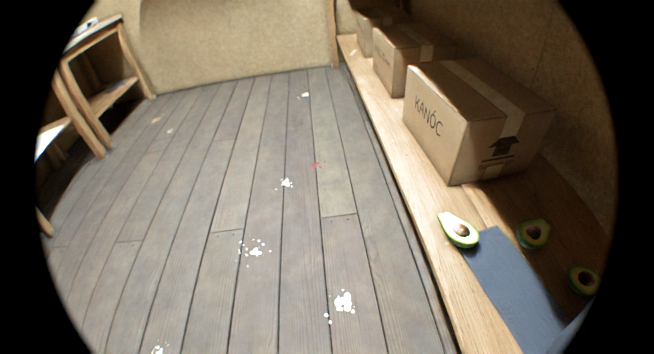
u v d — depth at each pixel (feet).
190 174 3.803
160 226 3.110
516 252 1.644
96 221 3.282
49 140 3.286
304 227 2.886
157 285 2.520
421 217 1.959
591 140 1.890
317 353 1.968
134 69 5.634
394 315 2.122
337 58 6.051
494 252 1.667
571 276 1.366
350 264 2.508
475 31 3.333
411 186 2.201
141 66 5.832
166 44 5.576
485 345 1.282
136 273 2.638
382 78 3.629
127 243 2.956
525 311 1.362
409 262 2.457
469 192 2.082
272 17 5.478
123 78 5.882
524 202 1.939
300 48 6.018
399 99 3.320
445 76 2.238
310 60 6.240
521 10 2.399
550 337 1.201
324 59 6.253
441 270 1.639
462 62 2.451
